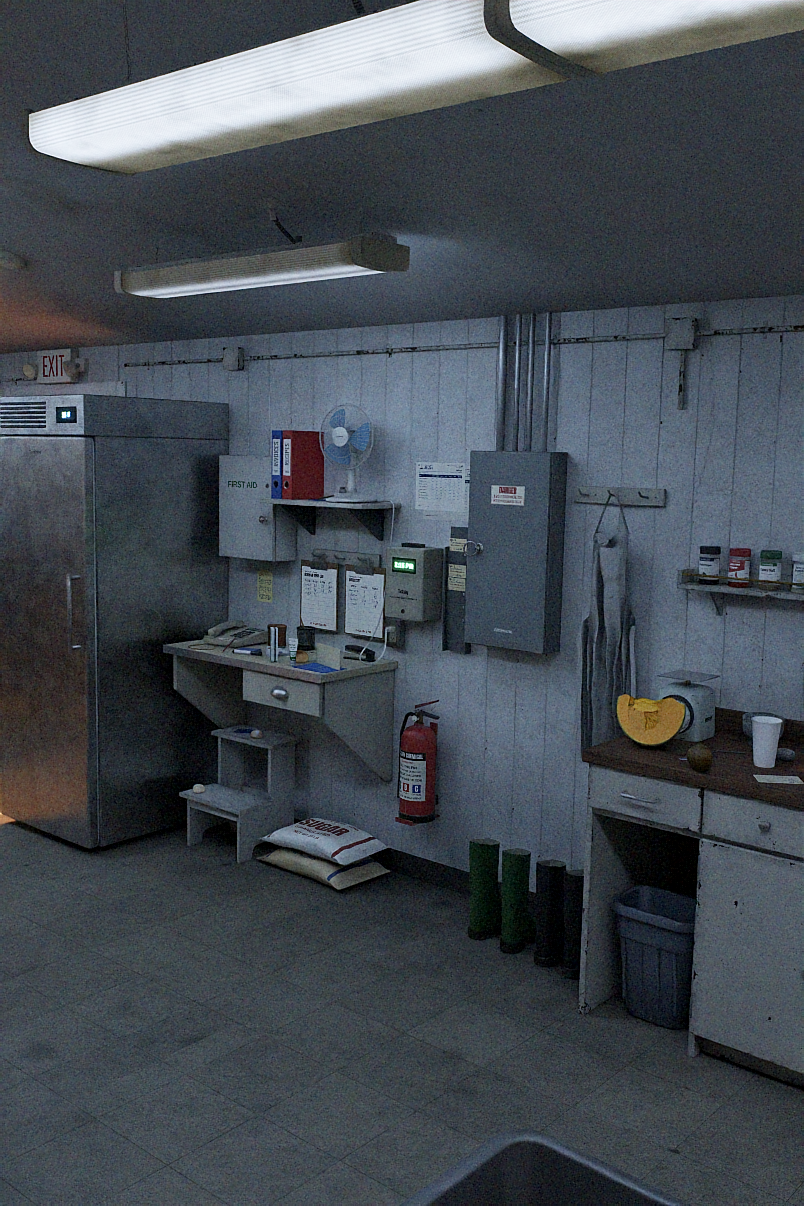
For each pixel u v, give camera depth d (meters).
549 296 4.078
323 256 3.521
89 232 4.256
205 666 5.300
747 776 3.345
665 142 2.833
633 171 3.015
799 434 3.694
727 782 3.307
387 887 4.810
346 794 5.144
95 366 6.076
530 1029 3.641
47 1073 3.324
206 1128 3.071
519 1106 3.207
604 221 3.361
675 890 4.097
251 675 4.810
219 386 5.461
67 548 4.983
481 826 4.665
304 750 5.295
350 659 4.886
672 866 4.097
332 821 5.054
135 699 5.182
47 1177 2.850
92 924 4.373
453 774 4.736
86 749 5.020
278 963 4.073
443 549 4.671
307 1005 3.768
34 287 5.129
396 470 4.797
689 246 3.433
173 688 5.340
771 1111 3.210
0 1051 3.439
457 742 4.709
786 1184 2.886
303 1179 2.864
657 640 4.083
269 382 5.242
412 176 3.283
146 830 5.303
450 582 4.623
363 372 4.869
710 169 2.931
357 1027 3.630
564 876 3.982
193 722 5.451
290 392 5.159
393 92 2.006
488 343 4.421
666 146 2.852
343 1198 2.794
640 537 4.092
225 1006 3.749
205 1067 3.375
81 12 2.702
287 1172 2.891
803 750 3.663
